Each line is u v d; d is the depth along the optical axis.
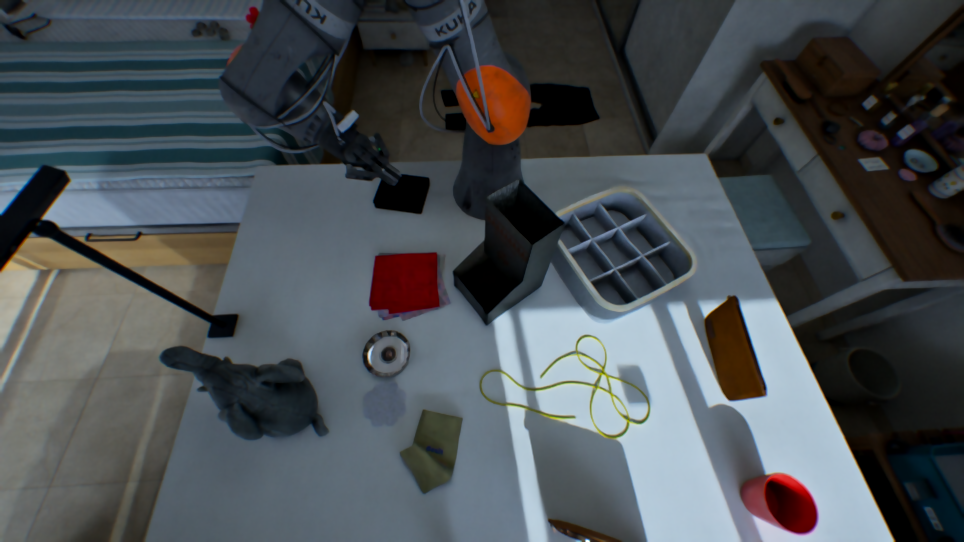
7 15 2.203
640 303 0.914
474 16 0.686
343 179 1.209
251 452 0.824
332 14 0.612
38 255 1.650
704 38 1.778
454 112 2.444
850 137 1.347
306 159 1.682
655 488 0.820
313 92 0.730
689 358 0.965
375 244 1.095
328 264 1.057
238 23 1.838
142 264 1.769
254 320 0.970
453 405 0.888
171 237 1.589
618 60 2.650
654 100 2.259
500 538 0.766
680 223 1.176
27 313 1.687
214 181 1.361
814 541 0.784
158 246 1.643
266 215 1.130
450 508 0.788
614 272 0.997
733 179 1.637
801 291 1.896
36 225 0.543
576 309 1.020
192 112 1.518
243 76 0.633
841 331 1.654
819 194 1.354
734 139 2.170
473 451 0.842
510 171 1.034
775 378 0.949
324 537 0.756
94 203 1.369
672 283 0.943
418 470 0.788
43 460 1.415
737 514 0.803
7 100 1.510
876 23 1.537
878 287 1.170
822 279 1.809
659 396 0.916
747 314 1.032
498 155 0.998
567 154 2.299
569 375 0.932
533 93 2.560
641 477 0.830
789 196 1.977
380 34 2.407
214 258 1.760
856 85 1.417
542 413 0.883
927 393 1.407
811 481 0.839
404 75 2.610
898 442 1.057
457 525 0.774
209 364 0.709
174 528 0.754
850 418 1.603
